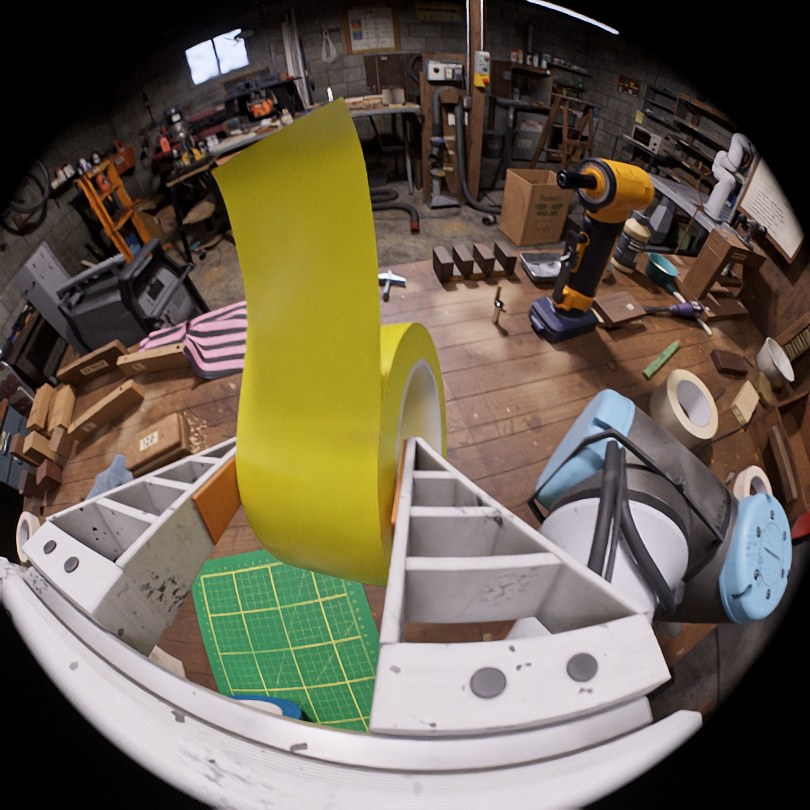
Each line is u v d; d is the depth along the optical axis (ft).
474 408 1.286
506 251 1.589
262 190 0.213
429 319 1.539
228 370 1.463
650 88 4.340
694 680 1.893
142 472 1.159
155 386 1.472
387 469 0.240
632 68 4.444
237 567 1.003
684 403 1.194
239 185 0.210
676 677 2.064
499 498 1.100
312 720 0.703
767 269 1.164
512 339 1.452
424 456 0.280
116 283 2.831
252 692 0.749
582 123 5.150
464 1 3.935
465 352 1.427
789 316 1.057
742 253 1.065
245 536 1.073
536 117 8.070
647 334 1.447
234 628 0.882
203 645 0.840
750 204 1.009
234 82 6.194
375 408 0.229
